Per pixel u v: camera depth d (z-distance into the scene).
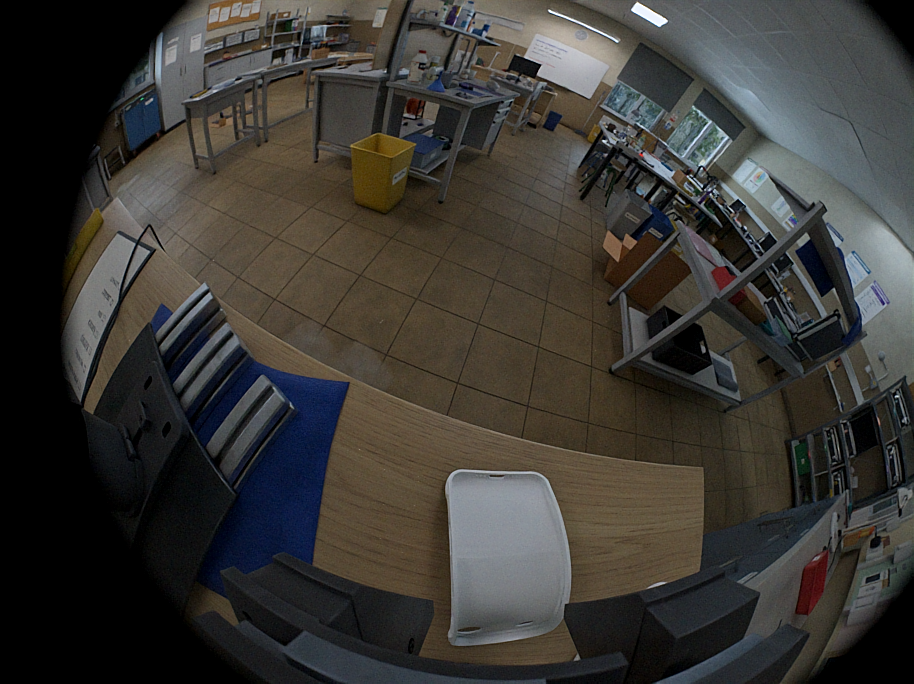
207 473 0.059
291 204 1.161
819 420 1.840
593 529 0.181
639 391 1.465
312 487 0.119
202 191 0.808
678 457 1.298
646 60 3.500
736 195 4.516
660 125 4.650
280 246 1.004
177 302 0.106
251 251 0.898
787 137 2.594
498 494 0.165
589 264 1.979
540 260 1.757
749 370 2.346
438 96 1.083
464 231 1.622
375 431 0.166
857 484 0.816
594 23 3.068
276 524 0.087
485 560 0.117
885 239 1.152
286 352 0.160
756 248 3.098
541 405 1.175
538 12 3.025
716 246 4.549
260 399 0.113
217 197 0.876
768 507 1.328
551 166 2.956
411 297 1.211
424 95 1.099
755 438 1.741
